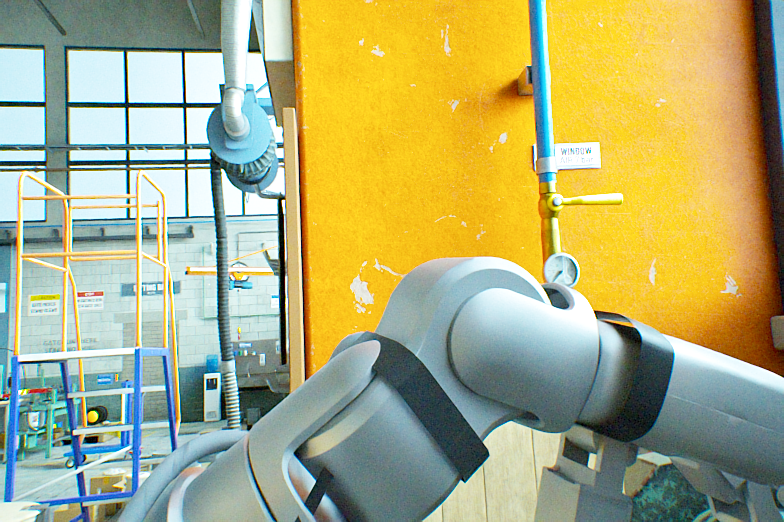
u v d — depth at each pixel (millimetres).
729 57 1269
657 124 1243
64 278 4755
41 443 12048
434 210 1190
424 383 240
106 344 16531
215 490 252
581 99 1237
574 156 1219
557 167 1215
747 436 267
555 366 257
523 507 715
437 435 242
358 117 1198
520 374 253
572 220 1209
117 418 16355
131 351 4052
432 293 255
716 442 266
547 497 295
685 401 266
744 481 341
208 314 16810
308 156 1182
